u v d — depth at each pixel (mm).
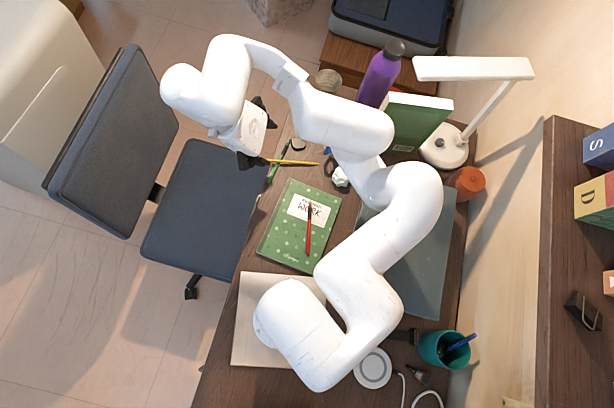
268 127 852
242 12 2084
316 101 579
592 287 378
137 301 1519
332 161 993
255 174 1268
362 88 943
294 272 883
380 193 658
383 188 645
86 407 1376
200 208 1211
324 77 1005
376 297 560
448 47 1654
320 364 523
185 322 1516
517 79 717
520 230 773
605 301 375
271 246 885
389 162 1014
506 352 706
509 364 688
